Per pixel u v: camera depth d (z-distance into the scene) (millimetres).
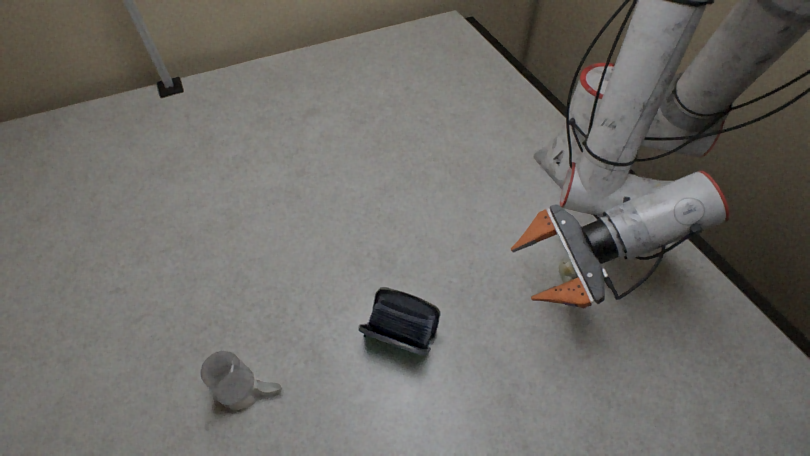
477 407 741
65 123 1154
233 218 972
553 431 719
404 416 733
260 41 1340
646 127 663
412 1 1457
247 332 819
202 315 839
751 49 624
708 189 623
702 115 780
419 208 986
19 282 882
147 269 898
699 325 823
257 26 1305
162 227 959
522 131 1128
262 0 1260
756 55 629
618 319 831
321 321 831
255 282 880
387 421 729
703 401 745
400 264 902
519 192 1011
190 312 843
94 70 1206
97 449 707
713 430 719
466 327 823
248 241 937
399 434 717
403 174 1045
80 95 1236
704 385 760
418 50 1336
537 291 865
